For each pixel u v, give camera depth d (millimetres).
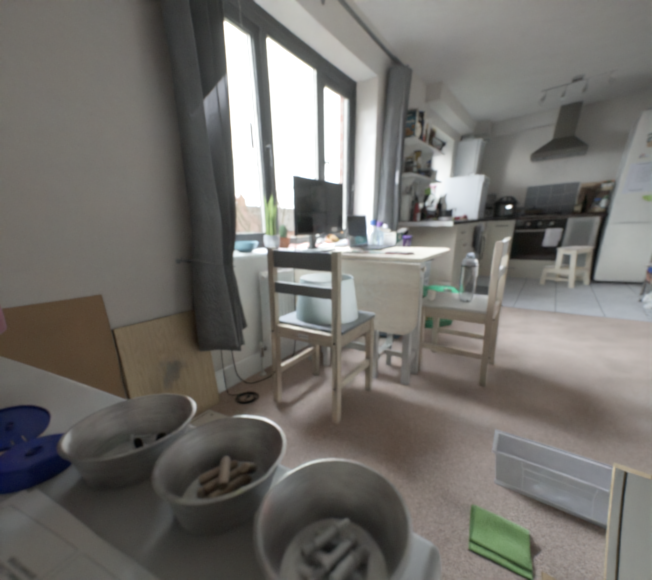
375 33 2914
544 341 2724
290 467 1350
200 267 1557
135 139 1418
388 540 243
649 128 4485
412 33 3015
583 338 2805
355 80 3117
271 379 2056
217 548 255
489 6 2763
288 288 1602
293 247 2405
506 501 1230
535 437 1567
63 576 248
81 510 295
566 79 4279
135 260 1456
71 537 272
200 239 1545
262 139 2272
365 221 2548
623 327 3086
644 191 4587
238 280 1934
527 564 1030
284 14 2221
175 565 247
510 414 1728
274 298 1654
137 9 1411
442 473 1331
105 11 1330
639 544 748
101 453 349
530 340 2740
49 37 1214
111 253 1383
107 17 1334
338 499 271
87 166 1299
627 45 3659
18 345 1196
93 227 1327
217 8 1485
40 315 1234
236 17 2038
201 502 240
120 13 1366
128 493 306
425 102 4087
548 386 2020
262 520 229
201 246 1551
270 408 1748
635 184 4610
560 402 1859
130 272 1446
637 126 4547
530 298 4121
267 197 2364
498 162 5877
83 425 339
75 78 1264
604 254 4862
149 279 1512
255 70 2181
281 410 1729
